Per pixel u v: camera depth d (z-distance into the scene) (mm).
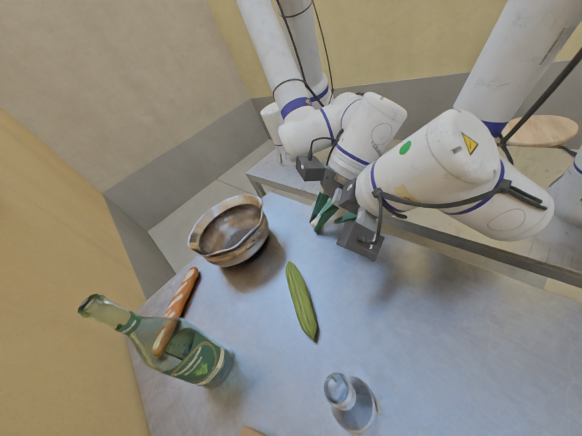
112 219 1759
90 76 2118
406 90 1774
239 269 620
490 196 287
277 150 1218
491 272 401
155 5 2282
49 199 1021
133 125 2436
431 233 670
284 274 555
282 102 574
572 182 518
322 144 573
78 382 405
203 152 2999
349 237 367
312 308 468
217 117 3006
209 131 2975
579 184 504
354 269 499
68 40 1968
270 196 828
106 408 408
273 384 395
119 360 537
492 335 341
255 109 3325
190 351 353
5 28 1743
